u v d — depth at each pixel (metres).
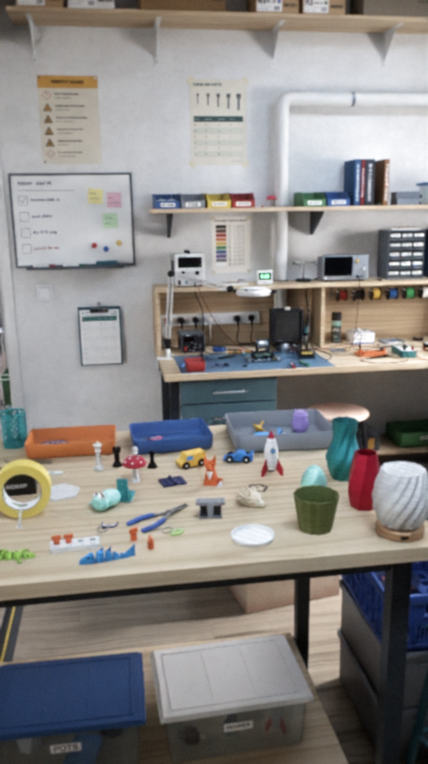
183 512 1.411
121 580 1.177
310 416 1.956
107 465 1.680
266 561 1.211
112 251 3.602
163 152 3.527
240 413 1.930
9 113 3.371
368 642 1.954
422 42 3.586
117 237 3.588
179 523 1.362
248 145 3.582
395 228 3.648
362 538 1.288
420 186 3.777
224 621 2.568
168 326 3.737
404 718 1.862
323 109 3.595
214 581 1.272
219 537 1.301
